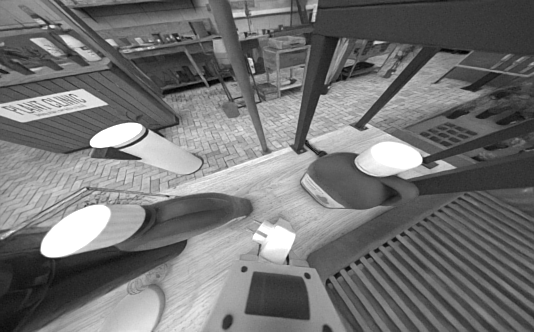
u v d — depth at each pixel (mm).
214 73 2746
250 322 64
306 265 120
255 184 318
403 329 152
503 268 179
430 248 210
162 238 109
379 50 2399
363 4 90
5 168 1592
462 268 182
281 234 147
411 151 94
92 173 1436
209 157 1469
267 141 1578
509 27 56
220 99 2433
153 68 2585
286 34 2598
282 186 309
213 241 245
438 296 177
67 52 1032
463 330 149
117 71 1262
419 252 196
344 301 169
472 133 1115
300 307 71
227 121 1927
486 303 161
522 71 1618
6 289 82
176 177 1319
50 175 1459
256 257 124
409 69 249
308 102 204
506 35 57
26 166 1585
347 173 129
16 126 1244
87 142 1635
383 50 2260
